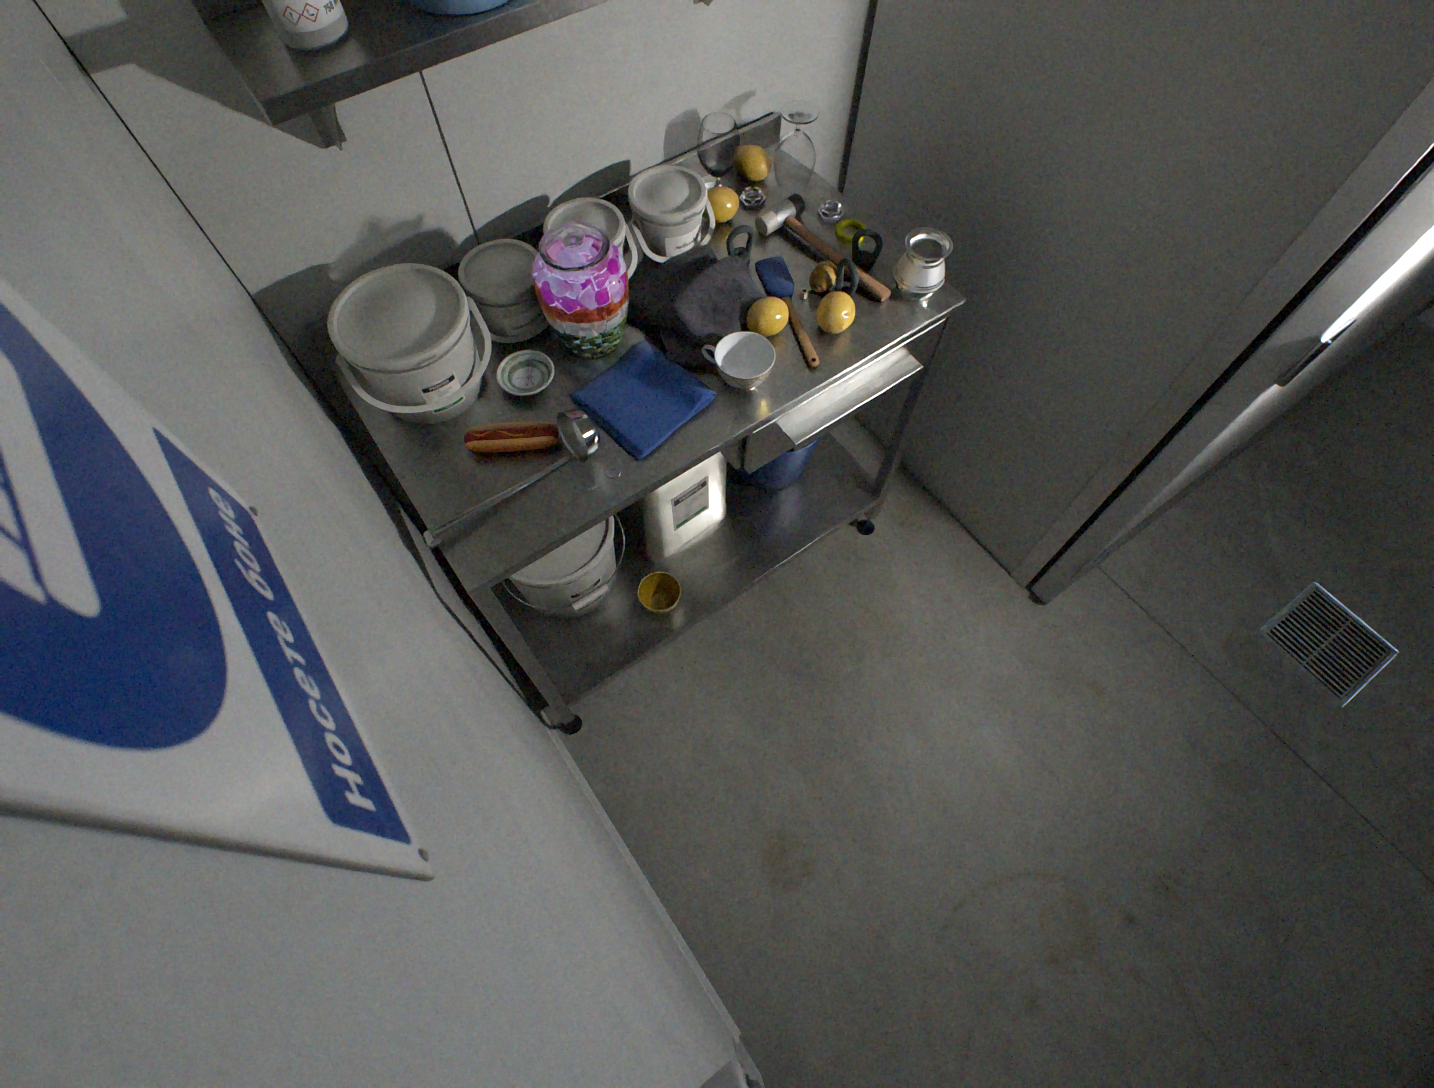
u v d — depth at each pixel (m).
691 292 1.272
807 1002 1.593
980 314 1.637
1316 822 1.760
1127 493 1.560
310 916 0.183
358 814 0.243
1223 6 0.982
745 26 1.324
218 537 0.279
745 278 1.327
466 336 1.142
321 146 1.058
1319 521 2.137
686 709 1.886
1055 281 1.428
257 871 0.172
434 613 0.915
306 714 0.254
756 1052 1.552
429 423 1.216
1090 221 1.302
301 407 0.889
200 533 0.262
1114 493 1.615
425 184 1.190
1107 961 1.628
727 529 1.899
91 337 0.293
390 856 0.248
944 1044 1.558
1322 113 0.955
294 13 0.807
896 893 1.691
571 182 1.350
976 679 1.922
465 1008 0.242
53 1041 0.099
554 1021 0.332
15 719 0.122
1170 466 1.435
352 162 1.099
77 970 0.109
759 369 1.255
